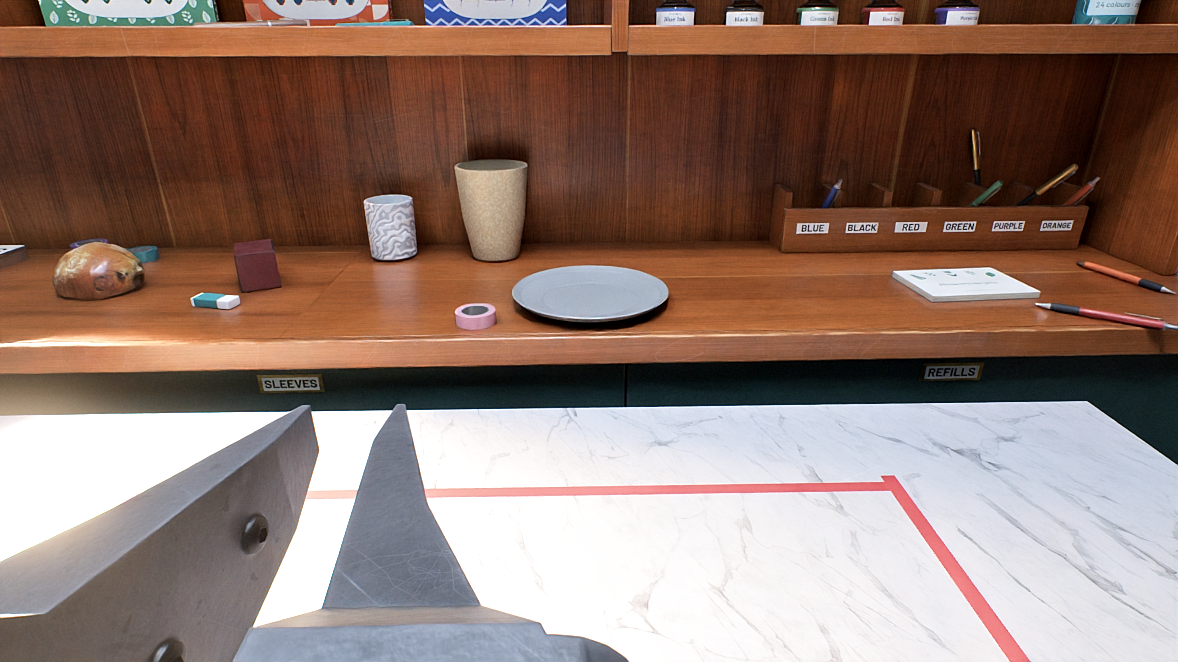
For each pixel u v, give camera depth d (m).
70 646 0.073
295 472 0.117
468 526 0.570
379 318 0.838
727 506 0.594
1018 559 0.533
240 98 1.038
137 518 0.087
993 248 1.096
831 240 1.082
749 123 1.078
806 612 0.484
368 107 1.049
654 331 0.799
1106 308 0.863
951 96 1.072
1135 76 1.020
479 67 1.032
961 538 0.555
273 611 0.486
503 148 1.080
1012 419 0.728
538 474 0.638
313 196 1.100
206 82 1.027
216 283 0.960
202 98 1.036
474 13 0.972
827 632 0.468
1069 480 0.628
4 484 0.626
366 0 0.960
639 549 0.544
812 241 1.081
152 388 0.814
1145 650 0.454
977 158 1.098
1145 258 1.008
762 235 1.151
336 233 1.125
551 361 0.796
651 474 0.638
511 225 1.019
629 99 1.058
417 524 0.085
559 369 0.822
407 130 1.065
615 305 0.863
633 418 0.732
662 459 0.660
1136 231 1.023
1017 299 0.893
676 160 1.097
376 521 0.086
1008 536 0.557
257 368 0.786
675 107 1.065
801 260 1.052
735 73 1.048
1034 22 1.034
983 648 0.455
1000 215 1.075
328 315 0.848
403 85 1.038
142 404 0.822
